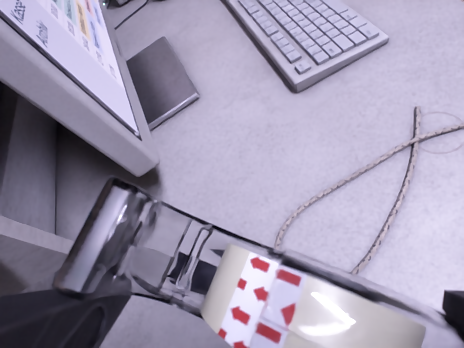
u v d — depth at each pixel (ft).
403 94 1.158
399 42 1.287
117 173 1.563
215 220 1.203
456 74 1.113
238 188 1.236
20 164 1.539
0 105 1.848
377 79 1.238
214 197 1.259
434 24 1.264
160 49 1.927
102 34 1.416
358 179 1.063
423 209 0.935
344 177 1.086
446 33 1.218
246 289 0.208
